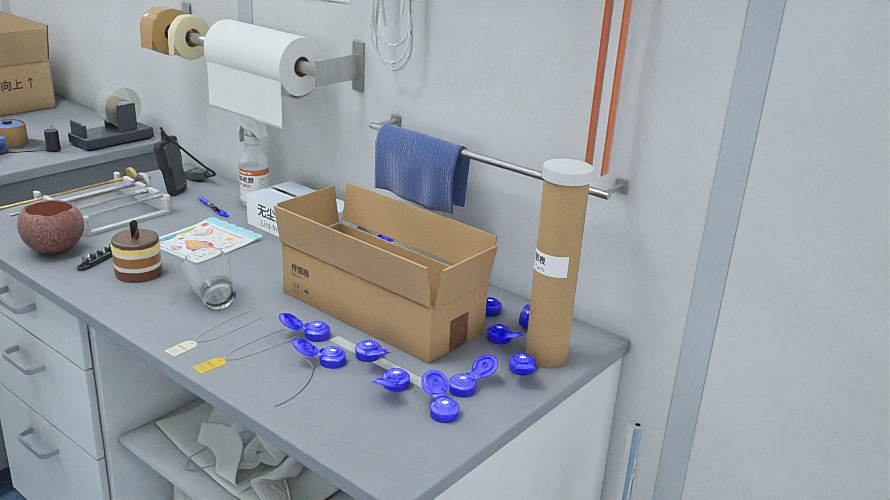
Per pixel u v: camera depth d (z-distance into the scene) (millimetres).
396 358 1401
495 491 1287
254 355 1388
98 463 1741
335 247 1440
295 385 1315
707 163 1314
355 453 1171
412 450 1183
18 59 2332
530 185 1543
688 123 1315
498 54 1506
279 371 1348
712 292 1369
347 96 1782
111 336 1451
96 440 1720
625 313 1490
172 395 1813
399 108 1696
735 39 1233
